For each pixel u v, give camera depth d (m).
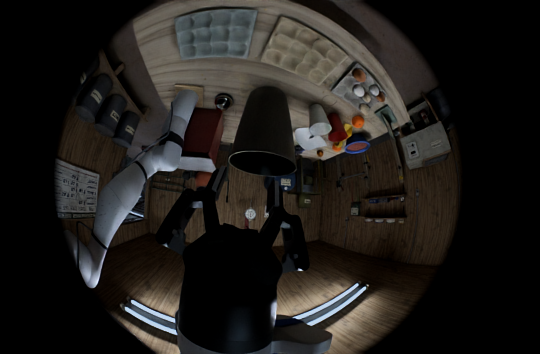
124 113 0.831
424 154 0.388
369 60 0.127
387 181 1.328
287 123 0.334
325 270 1.331
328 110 0.433
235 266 0.072
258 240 0.087
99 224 0.066
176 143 0.314
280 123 0.307
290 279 1.237
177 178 2.361
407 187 0.886
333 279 1.038
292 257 0.090
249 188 2.747
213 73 0.293
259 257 0.075
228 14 0.082
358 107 0.326
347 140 0.595
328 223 2.751
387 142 1.306
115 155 0.909
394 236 0.942
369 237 1.478
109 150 0.752
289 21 0.100
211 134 0.467
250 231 0.097
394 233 0.963
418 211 0.586
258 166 0.499
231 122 0.605
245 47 0.195
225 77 0.318
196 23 0.086
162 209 2.131
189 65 0.236
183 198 0.093
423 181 0.557
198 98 0.397
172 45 0.134
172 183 2.308
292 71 0.265
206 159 0.423
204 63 0.244
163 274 0.841
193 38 0.134
